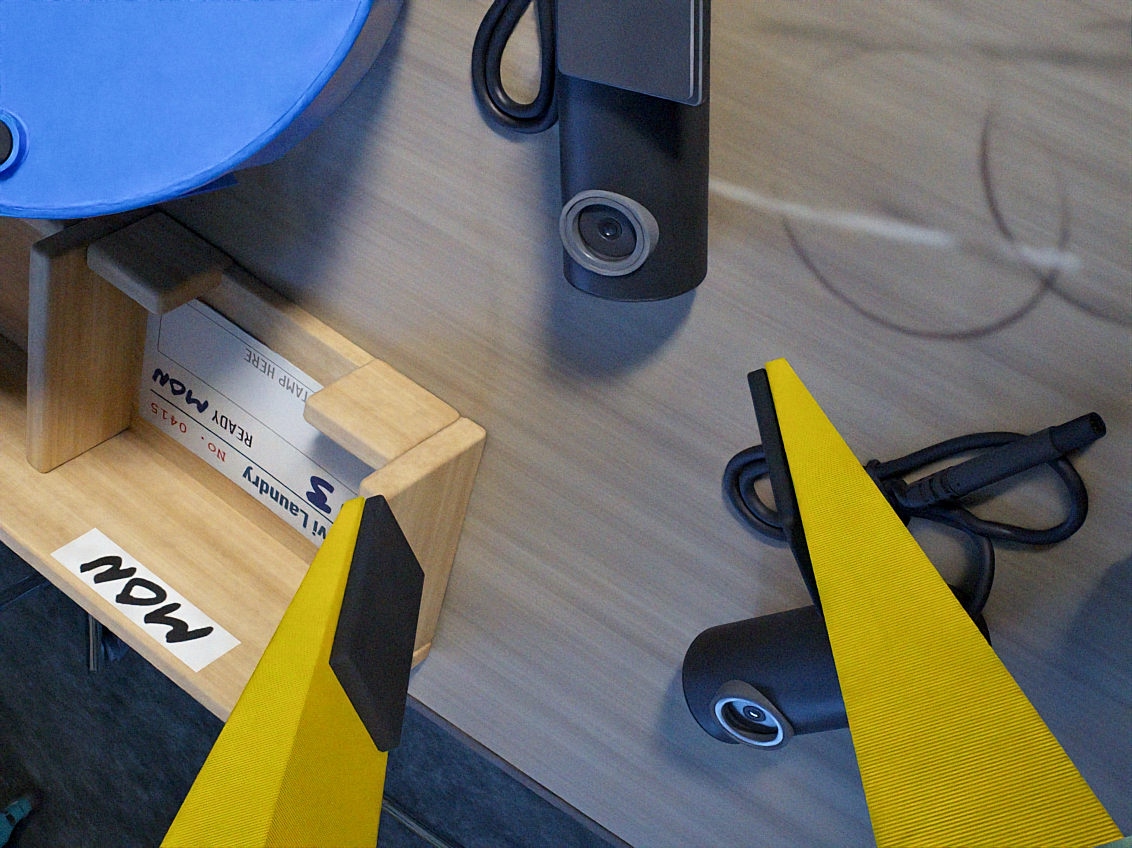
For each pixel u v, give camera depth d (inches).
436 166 17.34
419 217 17.82
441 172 17.33
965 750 4.34
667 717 19.07
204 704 19.97
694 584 17.85
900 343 14.94
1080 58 12.76
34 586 91.35
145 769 111.35
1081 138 13.05
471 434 18.51
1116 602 14.79
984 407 14.72
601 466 17.88
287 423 20.33
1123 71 12.60
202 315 20.34
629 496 17.84
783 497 6.05
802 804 18.40
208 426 21.32
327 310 19.38
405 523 18.34
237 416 20.87
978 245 14.03
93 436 22.00
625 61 13.50
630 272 14.83
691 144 14.46
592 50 13.65
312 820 5.54
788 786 18.40
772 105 14.62
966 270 14.21
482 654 20.57
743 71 14.63
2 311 23.14
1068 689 15.53
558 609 19.34
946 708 4.53
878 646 4.91
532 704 20.43
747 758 18.59
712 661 16.69
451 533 19.43
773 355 15.85
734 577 17.46
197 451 21.72
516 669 20.31
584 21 13.56
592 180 14.57
